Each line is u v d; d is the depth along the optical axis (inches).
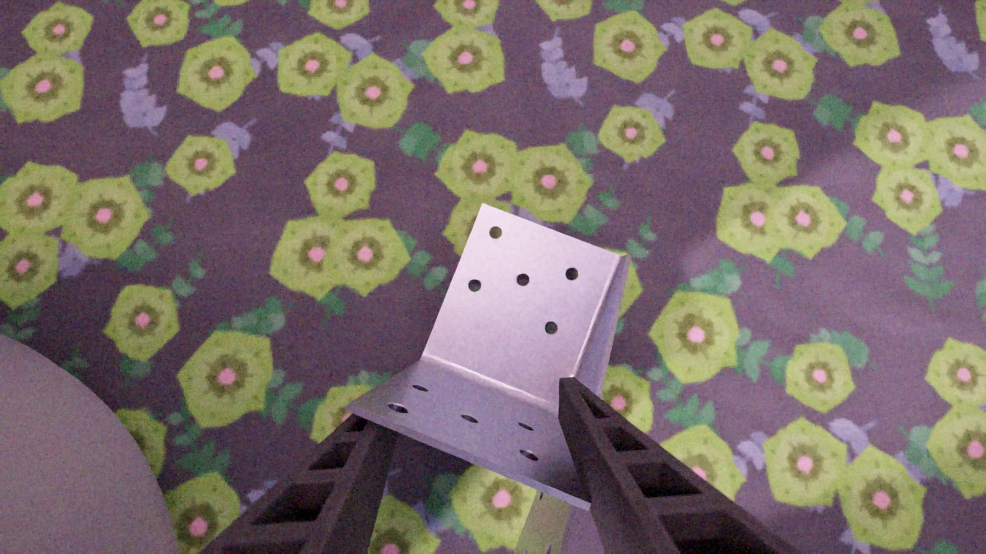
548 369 5.32
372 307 5.54
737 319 5.61
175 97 6.04
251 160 5.89
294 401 5.30
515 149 5.99
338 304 5.54
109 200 5.74
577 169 5.96
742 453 5.29
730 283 5.70
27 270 5.54
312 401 5.31
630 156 6.01
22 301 5.46
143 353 5.37
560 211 5.84
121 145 5.89
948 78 6.35
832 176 6.02
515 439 3.65
